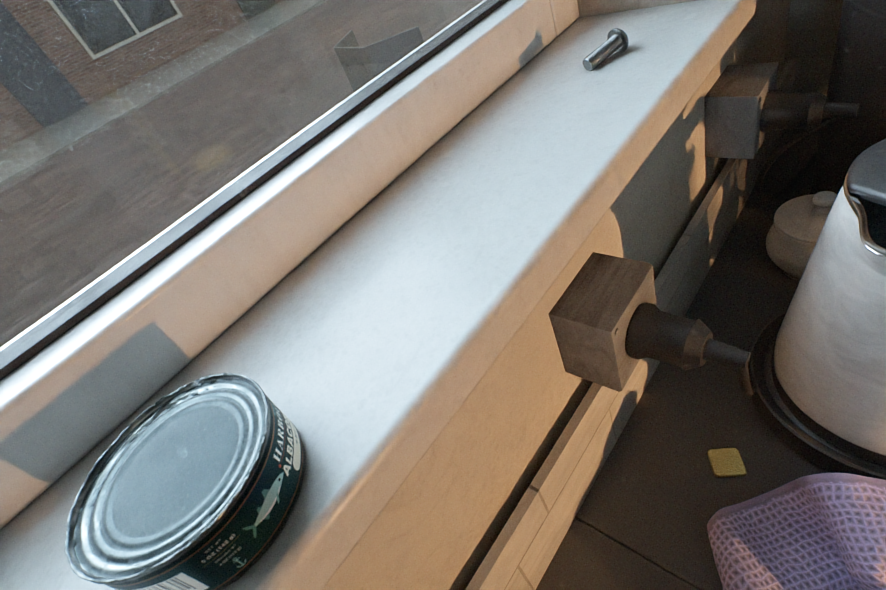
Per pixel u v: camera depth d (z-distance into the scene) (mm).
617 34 408
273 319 300
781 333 410
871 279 294
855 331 318
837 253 317
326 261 329
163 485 190
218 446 195
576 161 316
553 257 273
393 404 220
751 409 442
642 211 432
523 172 328
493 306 246
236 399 212
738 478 405
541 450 388
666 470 429
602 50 406
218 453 193
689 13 430
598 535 409
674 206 491
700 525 390
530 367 344
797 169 648
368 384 234
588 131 339
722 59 500
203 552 167
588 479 429
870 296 299
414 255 300
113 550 175
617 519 413
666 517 402
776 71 486
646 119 328
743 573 338
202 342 297
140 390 277
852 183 302
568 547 410
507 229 287
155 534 174
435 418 226
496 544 340
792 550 348
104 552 175
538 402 365
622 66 397
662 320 330
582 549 406
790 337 387
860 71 454
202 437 203
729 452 419
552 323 351
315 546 188
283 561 183
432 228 315
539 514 368
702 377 480
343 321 276
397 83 397
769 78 473
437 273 279
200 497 179
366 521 206
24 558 227
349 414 224
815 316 349
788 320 394
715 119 494
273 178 334
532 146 350
